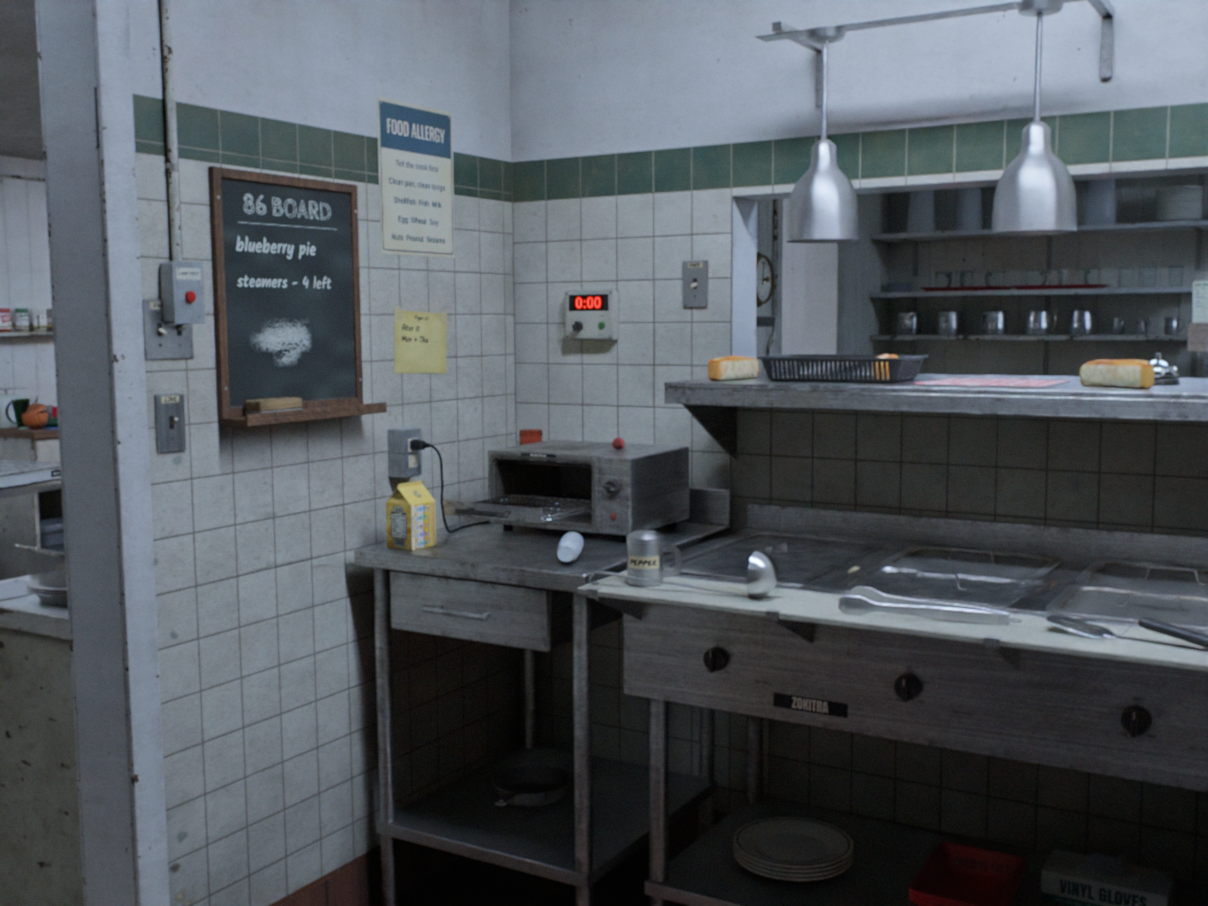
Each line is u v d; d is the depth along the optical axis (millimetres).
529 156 3328
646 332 3197
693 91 3065
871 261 5881
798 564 2612
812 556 2698
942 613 2114
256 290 2589
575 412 3330
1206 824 2623
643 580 2406
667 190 3127
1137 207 5510
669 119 3106
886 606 2145
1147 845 2687
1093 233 5577
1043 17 2636
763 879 2649
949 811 2906
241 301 2556
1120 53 2567
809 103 2917
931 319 6024
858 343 5781
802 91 2923
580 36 3213
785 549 2736
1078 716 2126
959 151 2752
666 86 3102
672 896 2614
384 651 2872
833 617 2150
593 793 3085
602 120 3204
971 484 2808
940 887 2566
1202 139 2505
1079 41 2605
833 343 5547
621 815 2947
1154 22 2529
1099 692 2105
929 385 2541
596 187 3231
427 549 2819
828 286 5534
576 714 2607
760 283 4744
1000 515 2781
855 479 2947
